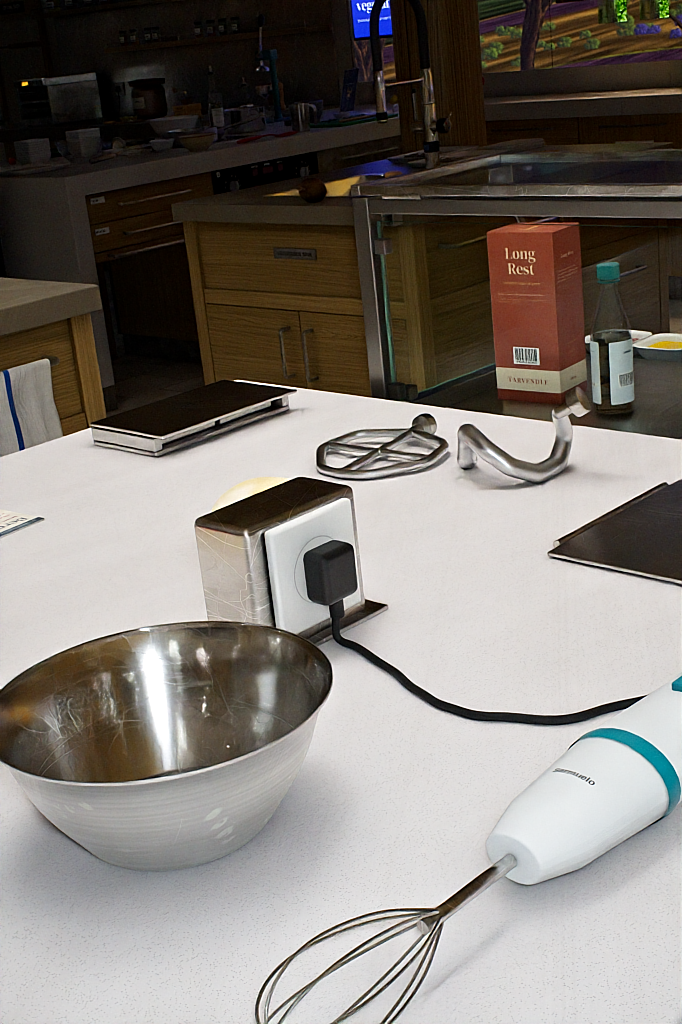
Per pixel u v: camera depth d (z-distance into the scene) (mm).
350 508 1050
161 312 6343
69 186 5307
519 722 902
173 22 8795
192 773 713
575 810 721
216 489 1435
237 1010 665
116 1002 680
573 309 1803
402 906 729
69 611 1162
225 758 879
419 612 1086
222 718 886
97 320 5491
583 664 973
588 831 717
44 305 2808
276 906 741
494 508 1295
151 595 1177
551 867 706
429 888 742
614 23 6693
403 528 1269
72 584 1220
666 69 6576
